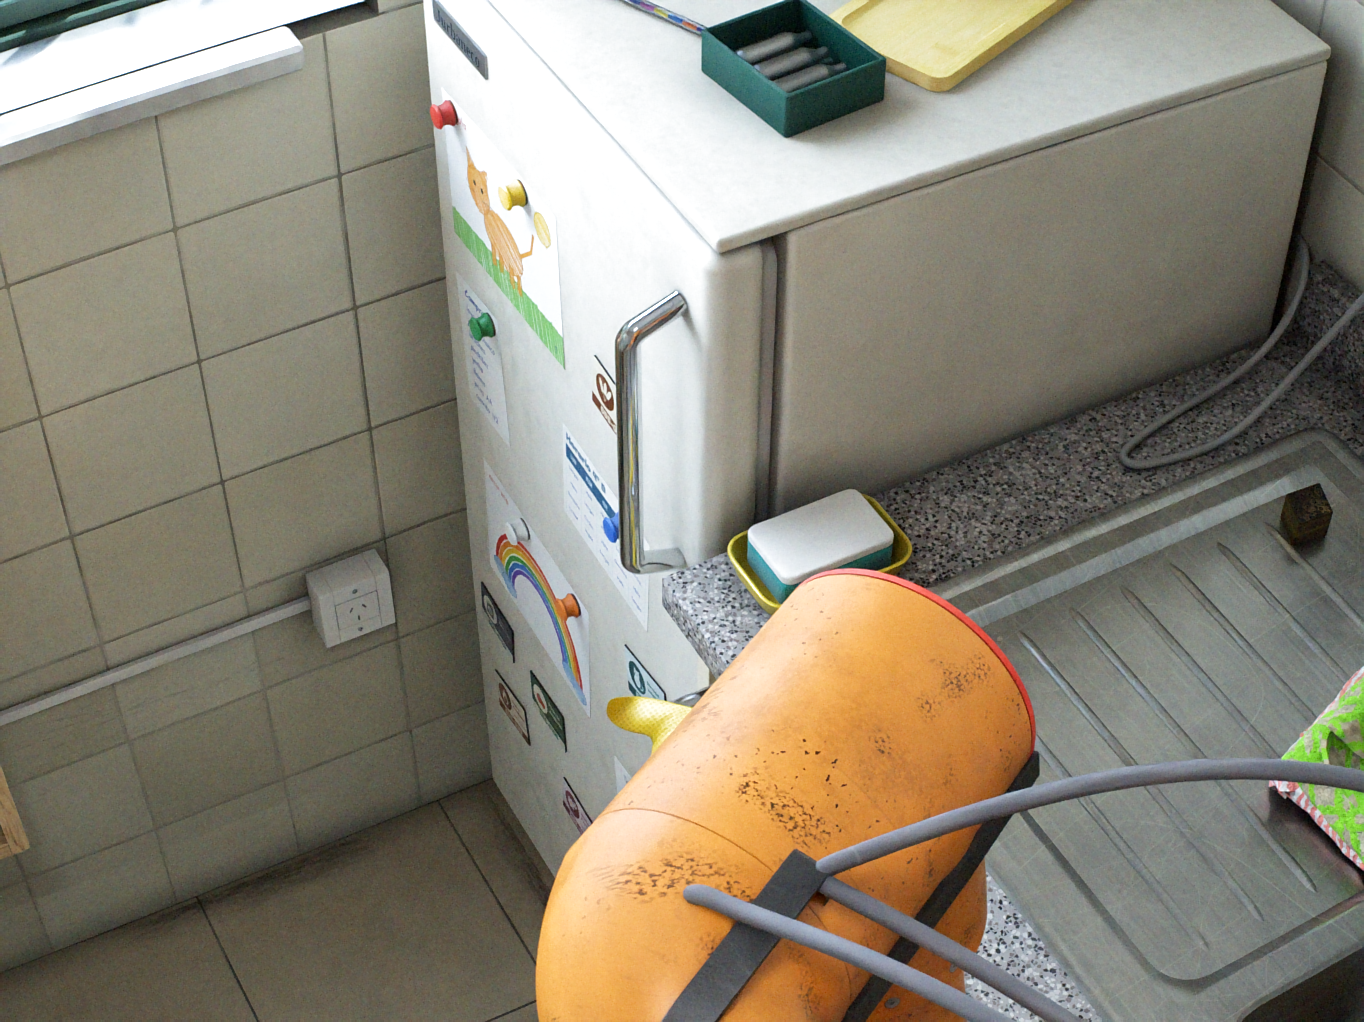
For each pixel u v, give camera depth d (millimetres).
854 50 1522
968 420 1663
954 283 1552
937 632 839
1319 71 1597
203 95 1750
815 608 855
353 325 2046
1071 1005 1343
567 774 2177
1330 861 1421
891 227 1482
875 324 1539
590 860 782
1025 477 1665
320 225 1950
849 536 1566
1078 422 1708
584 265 1633
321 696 2359
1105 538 1618
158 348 1948
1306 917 1391
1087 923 1383
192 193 1858
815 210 1438
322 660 2323
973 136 1495
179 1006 2371
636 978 744
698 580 1591
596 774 2083
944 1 1600
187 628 2194
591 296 1643
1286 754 1436
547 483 1901
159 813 2353
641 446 1555
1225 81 1553
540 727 2205
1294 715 1509
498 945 2436
